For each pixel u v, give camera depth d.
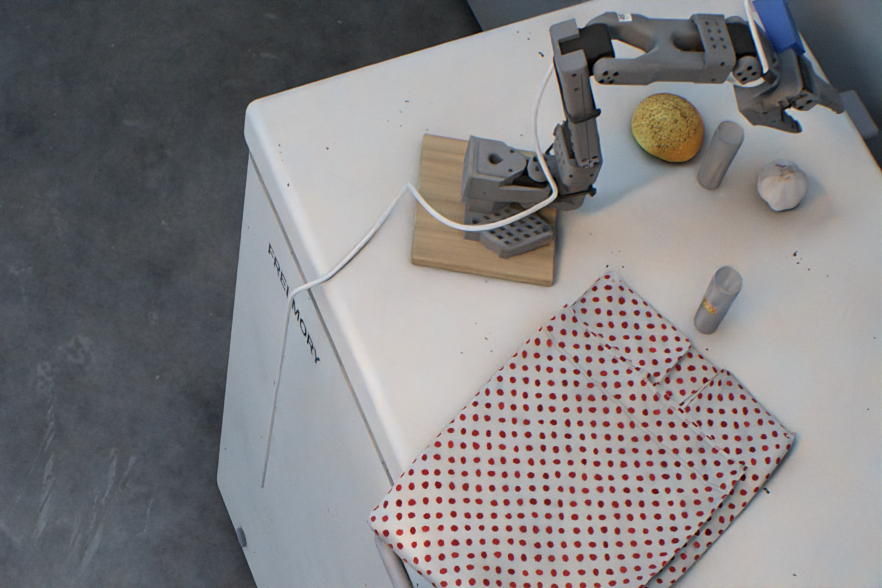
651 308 1.689
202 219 2.716
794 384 1.668
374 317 1.674
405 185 1.704
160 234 2.702
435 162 1.732
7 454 2.546
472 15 2.899
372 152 1.748
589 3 1.840
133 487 2.534
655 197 1.744
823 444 1.644
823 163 1.772
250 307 2.006
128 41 2.844
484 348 1.666
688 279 1.708
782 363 1.676
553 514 1.592
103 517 2.514
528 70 1.798
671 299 1.698
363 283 1.688
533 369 1.649
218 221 2.716
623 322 1.680
